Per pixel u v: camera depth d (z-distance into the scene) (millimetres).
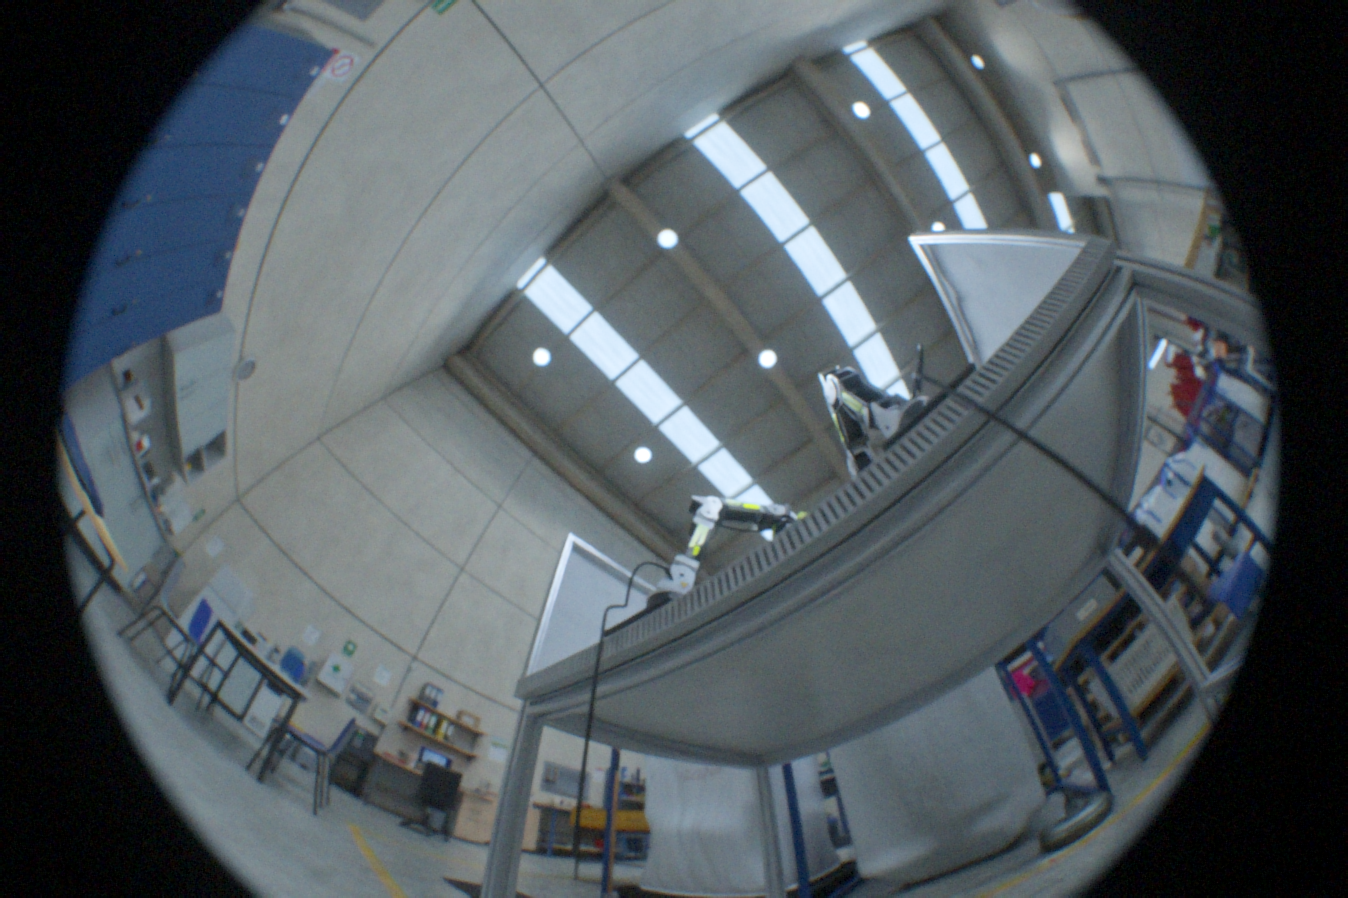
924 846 546
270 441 2839
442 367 8232
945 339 8524
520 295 8183
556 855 2731
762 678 579
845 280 7940
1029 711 979
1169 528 426
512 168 3445
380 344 4380
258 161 493
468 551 5921
